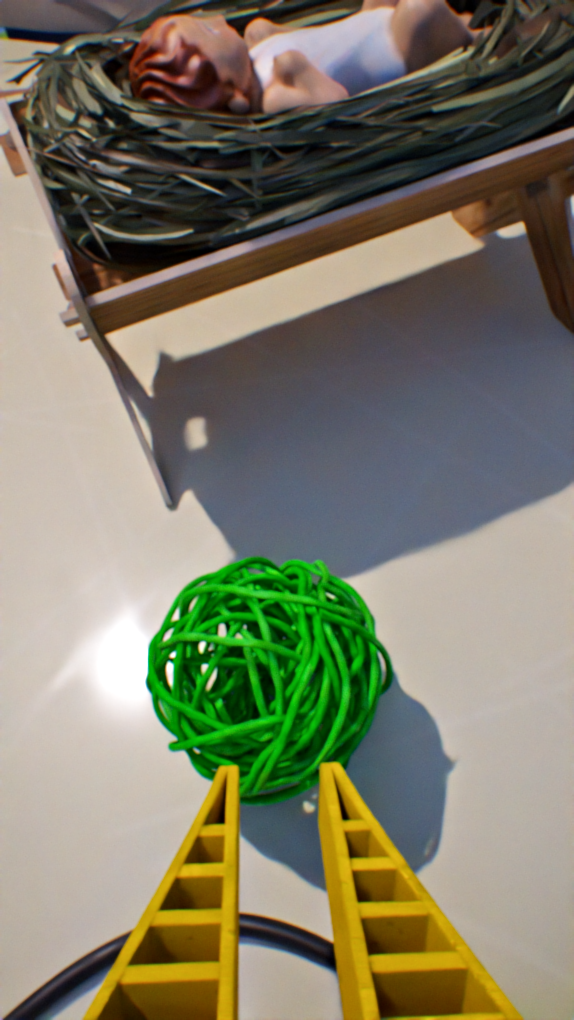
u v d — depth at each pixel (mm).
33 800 206
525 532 239
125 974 95
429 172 181
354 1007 97
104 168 175
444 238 337
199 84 190
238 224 174
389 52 208
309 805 197
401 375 288
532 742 200
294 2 228
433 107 177
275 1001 172
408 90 179
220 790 132
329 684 157
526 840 186
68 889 191
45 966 181
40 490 274
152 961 105
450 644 219
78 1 510
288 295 325
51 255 365
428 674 214
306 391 289
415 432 270
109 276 250
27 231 381
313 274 332
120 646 232
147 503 265
